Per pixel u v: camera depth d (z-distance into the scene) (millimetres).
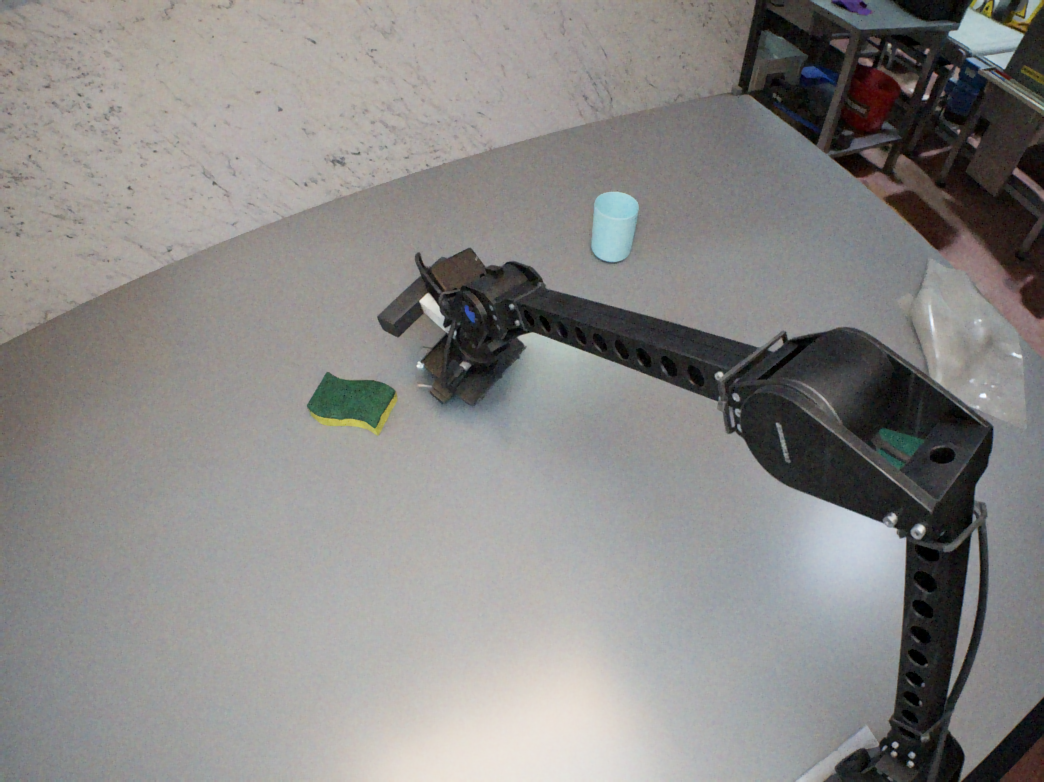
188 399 903
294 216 1135
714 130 1302
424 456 851
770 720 653
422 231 1102
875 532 781
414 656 703
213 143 948
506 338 733
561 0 1040
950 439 317
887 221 1148
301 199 1122
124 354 954
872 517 324
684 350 450
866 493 319
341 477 833
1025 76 2001
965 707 638
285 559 766
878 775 456
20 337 983
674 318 988
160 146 899
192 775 608
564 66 1162
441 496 818
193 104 877
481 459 849
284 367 935
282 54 892
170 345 963
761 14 1231
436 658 702
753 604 733
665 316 990
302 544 778
